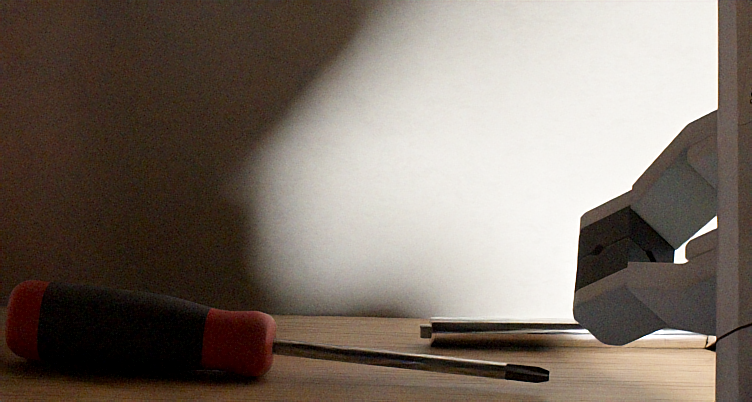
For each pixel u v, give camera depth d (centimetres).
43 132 76.9
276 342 62.5
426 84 76.5
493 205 77.2
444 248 77.4
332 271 77.6
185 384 61.2
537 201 77.1
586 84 76.5
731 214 34.9
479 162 76.9
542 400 60.2
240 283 77.7
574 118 76.7
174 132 76.9
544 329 68.6
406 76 76.5
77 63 76.5
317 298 77.8
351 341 69.3
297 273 77.6
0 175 77.2
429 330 68.6
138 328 61.7
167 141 76.9
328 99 76.6
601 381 63.4
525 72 76.4
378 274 77.6
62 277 77.7
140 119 76.8
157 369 62.3
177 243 77.5
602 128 76.7
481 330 68.4
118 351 61.8
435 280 77.6
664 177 38.9
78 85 76.6
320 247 77.5
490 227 77.3
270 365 62.6
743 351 32.2
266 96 76.6
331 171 77.0
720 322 33.3
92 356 62.1
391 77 76.5
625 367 65.8
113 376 62.1
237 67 76.5
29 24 76.3
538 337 68.6
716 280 34.3
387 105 76.7
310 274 77.6
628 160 76.9
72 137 76.9
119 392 59.7
